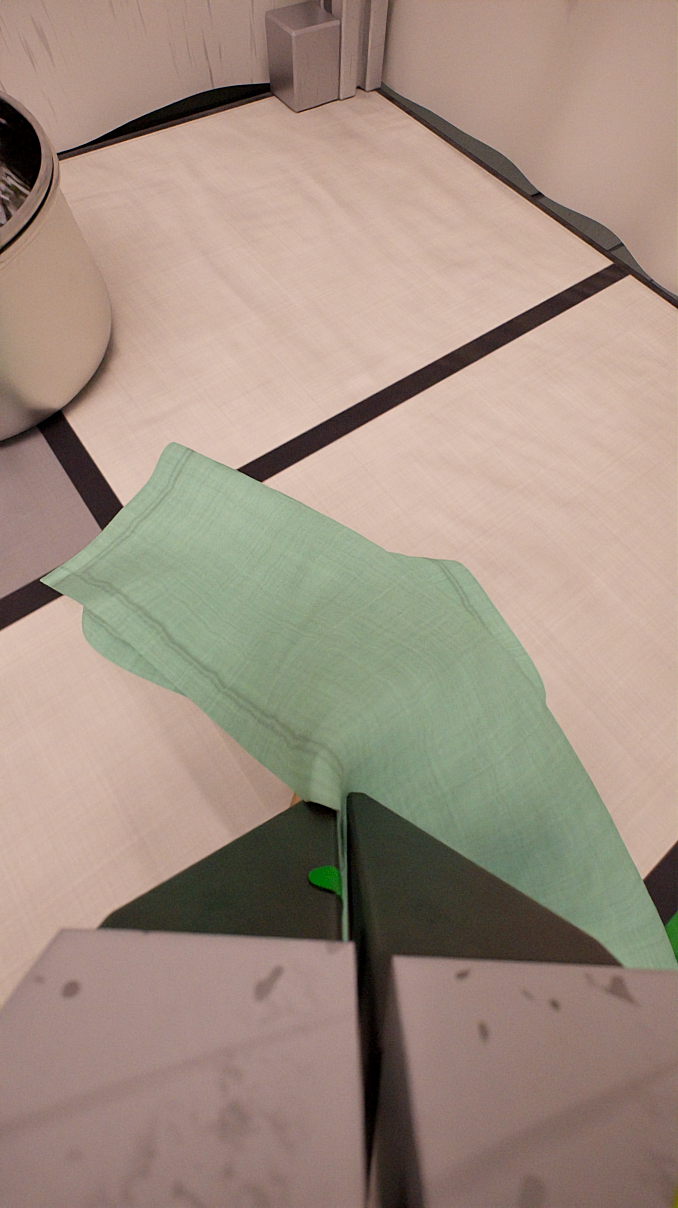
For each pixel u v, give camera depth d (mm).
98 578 152
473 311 226
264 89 336
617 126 226
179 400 196
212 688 137
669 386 213
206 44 278
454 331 220
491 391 207
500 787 115
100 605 141
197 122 281
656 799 144
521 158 273
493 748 117
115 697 148
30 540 168
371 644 119
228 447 188
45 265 151
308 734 93
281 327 216
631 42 203
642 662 161
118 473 181
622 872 121
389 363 210
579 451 196
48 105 245
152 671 150
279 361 207
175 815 136
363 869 57
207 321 215
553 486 188
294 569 160
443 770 111
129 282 223
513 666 137
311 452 189
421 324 221
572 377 212
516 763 119
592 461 194
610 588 171
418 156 278
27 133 164
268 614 152
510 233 252
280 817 74
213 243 237
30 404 170
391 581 146
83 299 172
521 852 115
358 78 300
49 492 176
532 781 119
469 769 114
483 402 204
